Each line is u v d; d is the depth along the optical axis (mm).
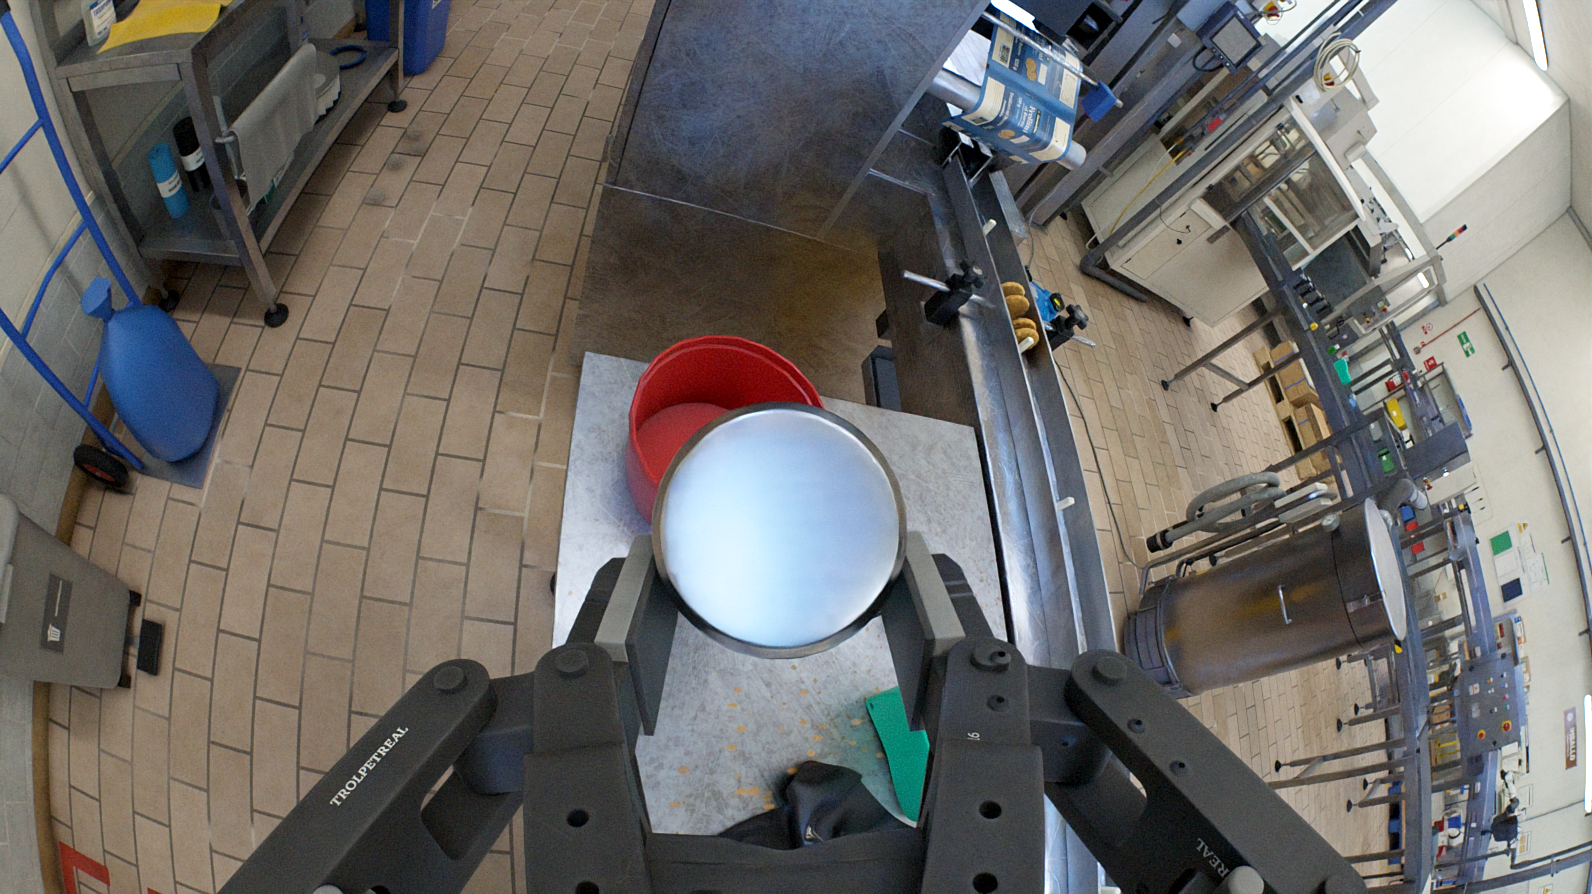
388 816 50
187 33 453
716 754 437
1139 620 1877
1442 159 3108
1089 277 3038
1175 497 2525
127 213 682
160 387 728
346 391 1188
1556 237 2641
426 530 1168
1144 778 61
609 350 1289
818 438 100
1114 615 1996
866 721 503
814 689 497
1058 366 2468
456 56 1783
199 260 878
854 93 748
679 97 737
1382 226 3049
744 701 467
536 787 53
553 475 1361
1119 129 2329
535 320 1504
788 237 1013
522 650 1164
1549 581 2806
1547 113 1624
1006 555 658
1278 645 1366
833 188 914
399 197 1452
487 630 1147
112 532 730
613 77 2078
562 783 54
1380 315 4282
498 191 1618
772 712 472
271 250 1194
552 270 1590
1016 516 690
